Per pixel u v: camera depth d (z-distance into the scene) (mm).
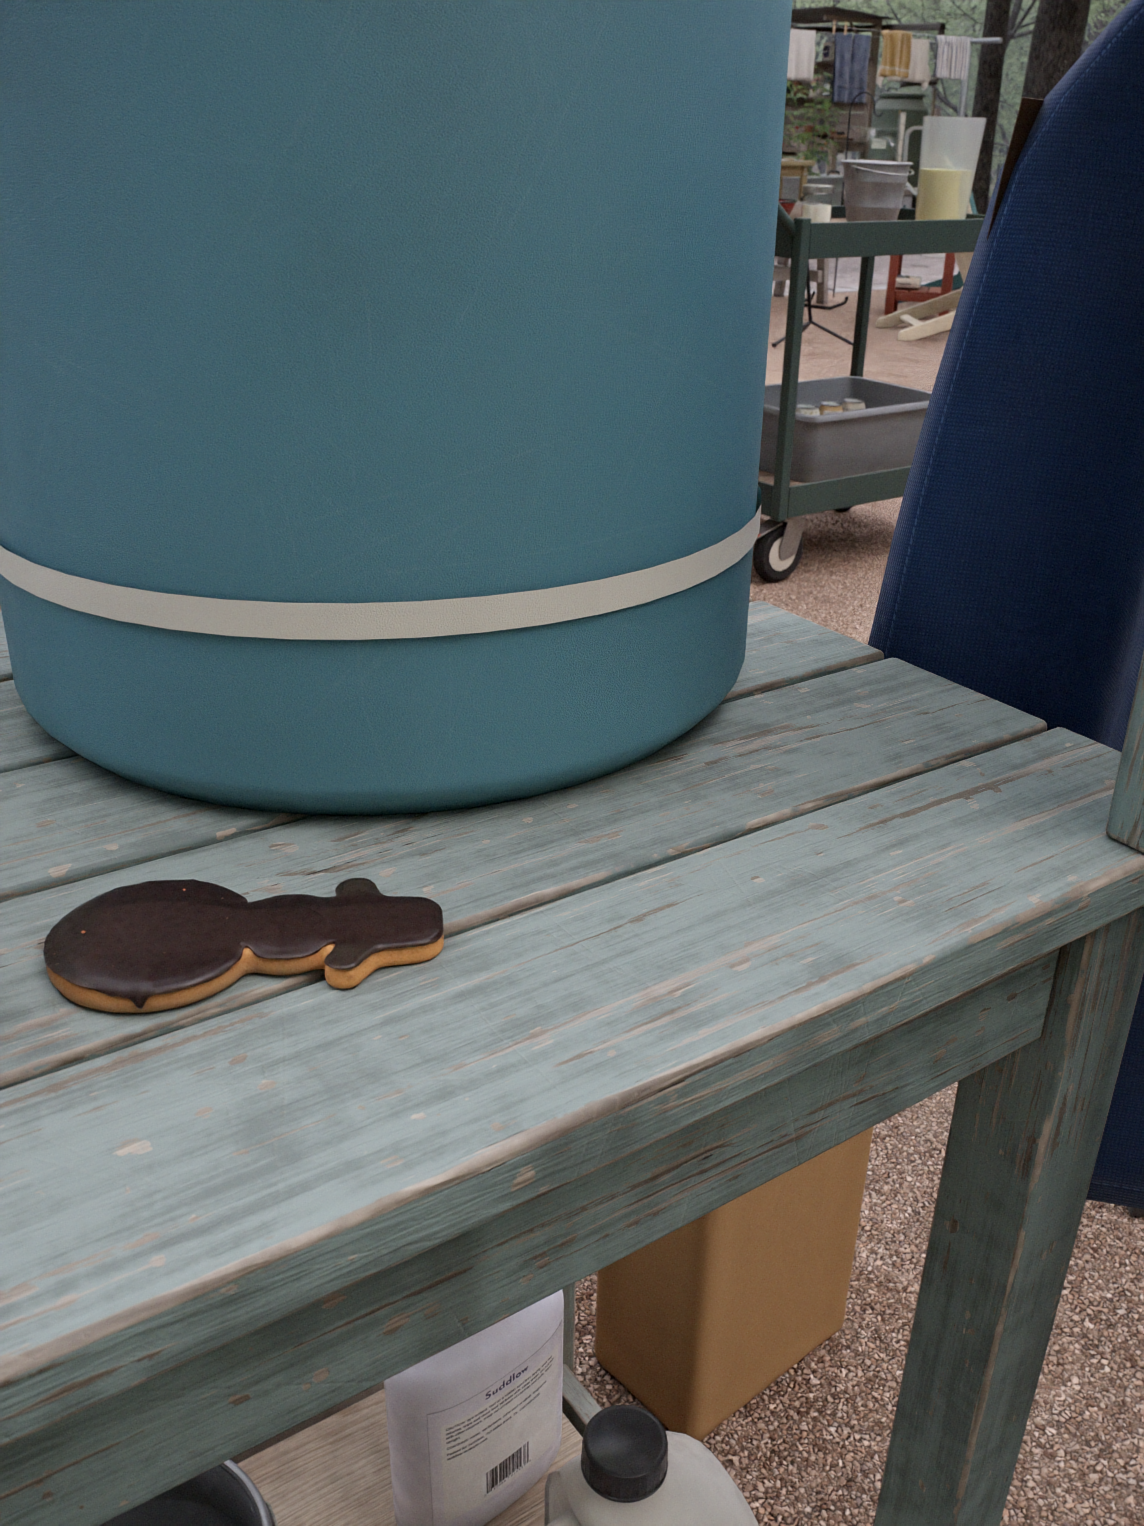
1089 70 521
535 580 426
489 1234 361
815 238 2869
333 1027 353
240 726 435
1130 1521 1068
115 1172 303
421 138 359
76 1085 330
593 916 404
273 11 342
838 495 3204
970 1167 552
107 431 403
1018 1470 1109
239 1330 285
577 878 426
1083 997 486
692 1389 1095
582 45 365
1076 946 478
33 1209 292
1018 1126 523
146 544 415
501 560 419
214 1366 321
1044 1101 509
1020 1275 550
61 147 369
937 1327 594
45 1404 263
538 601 427
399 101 354
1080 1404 1170
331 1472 928
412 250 371
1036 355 579
